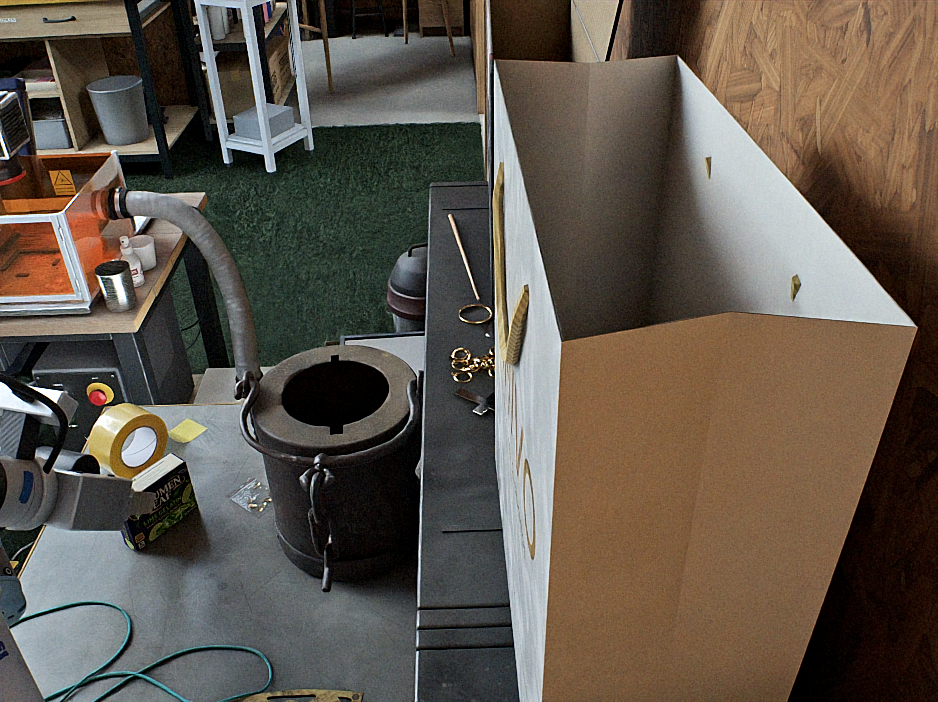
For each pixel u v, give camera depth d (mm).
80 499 750
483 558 415
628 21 682
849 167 306
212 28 4272
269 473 837
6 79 2221
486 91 3652
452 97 5070
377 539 869
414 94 5131
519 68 350
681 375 192
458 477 462
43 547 919
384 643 812
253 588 870
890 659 285
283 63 4957
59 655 803
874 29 283
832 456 203
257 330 2984
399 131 4583
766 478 210
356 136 4554
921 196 258
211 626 831
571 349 179
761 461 208
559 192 378
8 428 737
